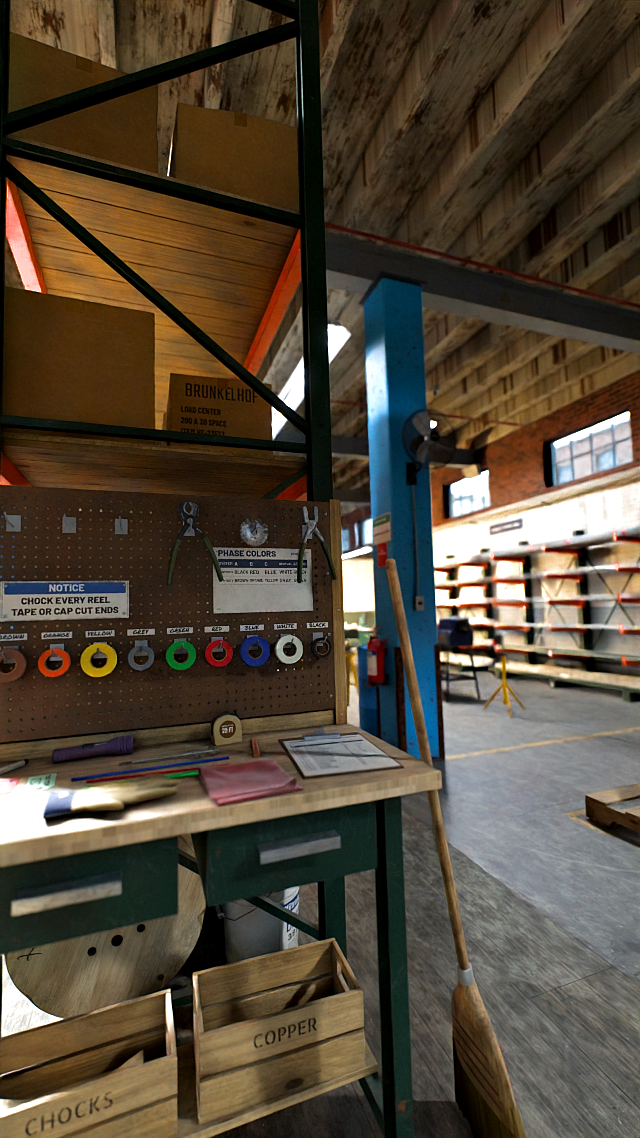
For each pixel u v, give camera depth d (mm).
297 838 944
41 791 979
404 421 4121
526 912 1993
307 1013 1099
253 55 3024
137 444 1527
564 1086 1272
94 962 1527
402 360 4164
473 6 2807
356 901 2099
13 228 1690
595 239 4568
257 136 1840
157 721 1301
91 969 1523
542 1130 1167
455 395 7605
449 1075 1310
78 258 1942
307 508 1497
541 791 3269
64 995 1496
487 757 4029
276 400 1631
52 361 1486
